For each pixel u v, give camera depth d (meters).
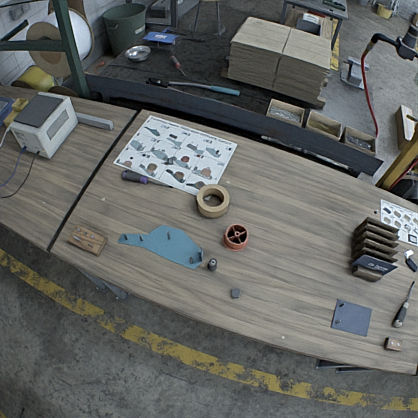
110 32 2.583
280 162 1.184
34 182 1.100
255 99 1.369
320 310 0.900
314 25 2.874
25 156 1.165
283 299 0.916
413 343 0.832
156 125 1.247
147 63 1.488
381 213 1.097
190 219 1.038
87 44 1.404
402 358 0.806
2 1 0.976
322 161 1.365
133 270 0.936
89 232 0.966
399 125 2.612
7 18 1.486
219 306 0.897
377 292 0.933
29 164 1.144
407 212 1.109
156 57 1.521
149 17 3.101
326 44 1.266
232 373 1.547
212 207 1.010
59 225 1.015
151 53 1.543
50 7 1.850
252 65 1.277
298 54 1.174
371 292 0.933
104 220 1.015
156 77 1.421
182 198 1.077
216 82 1.418
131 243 0.979
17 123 1.043
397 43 0.769
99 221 1.012
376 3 5.162
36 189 1.084
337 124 1.251
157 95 1.318
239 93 1.382
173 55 1.535
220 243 1.001
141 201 1.061
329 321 0.882
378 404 1.415
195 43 1.616
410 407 1.372
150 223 1.021
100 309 1.681
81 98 1.360
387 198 1.137
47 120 1.051
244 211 1.065
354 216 1.082
